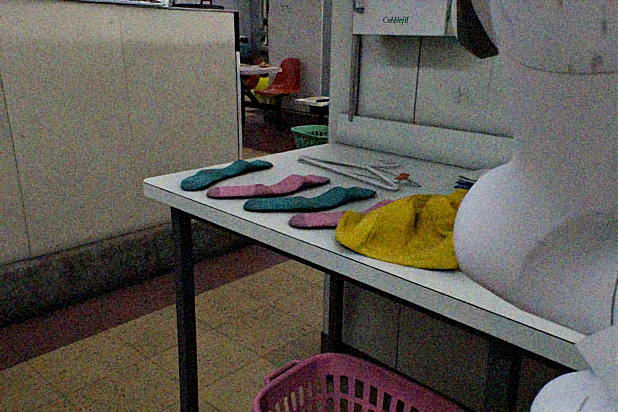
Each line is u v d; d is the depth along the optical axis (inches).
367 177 59.67
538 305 15.33
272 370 85.02
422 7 58.95
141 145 109.07
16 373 84.75
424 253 38.28
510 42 10.00
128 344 91.50
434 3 57.96
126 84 104.37
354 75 71.99
